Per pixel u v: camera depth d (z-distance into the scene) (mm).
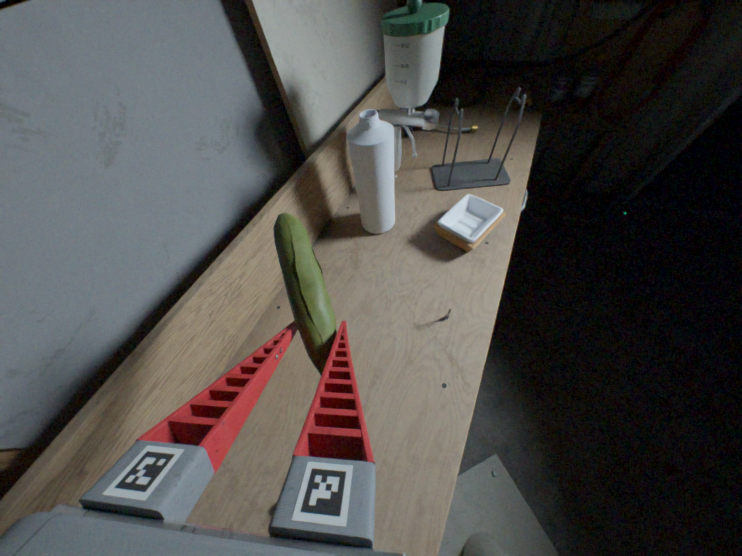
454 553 849
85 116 279
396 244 537
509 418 1046
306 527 73
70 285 315
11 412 301
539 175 1725
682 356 1071
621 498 868
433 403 365
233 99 426
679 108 1160
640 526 824
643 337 1135
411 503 309
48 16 234
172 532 69
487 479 942
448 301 448
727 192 1493
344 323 201
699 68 1039
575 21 977
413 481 320
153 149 348
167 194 383
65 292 313
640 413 988
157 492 83
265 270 452
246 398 129
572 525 851
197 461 95
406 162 689
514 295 1338
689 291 1214
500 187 585
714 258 1284
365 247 545
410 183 639
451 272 480
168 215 394
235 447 370
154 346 310
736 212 1410
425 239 533
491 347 1211
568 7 1074
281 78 439
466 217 520
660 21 883
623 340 1141
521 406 1063
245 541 67
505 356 1180
